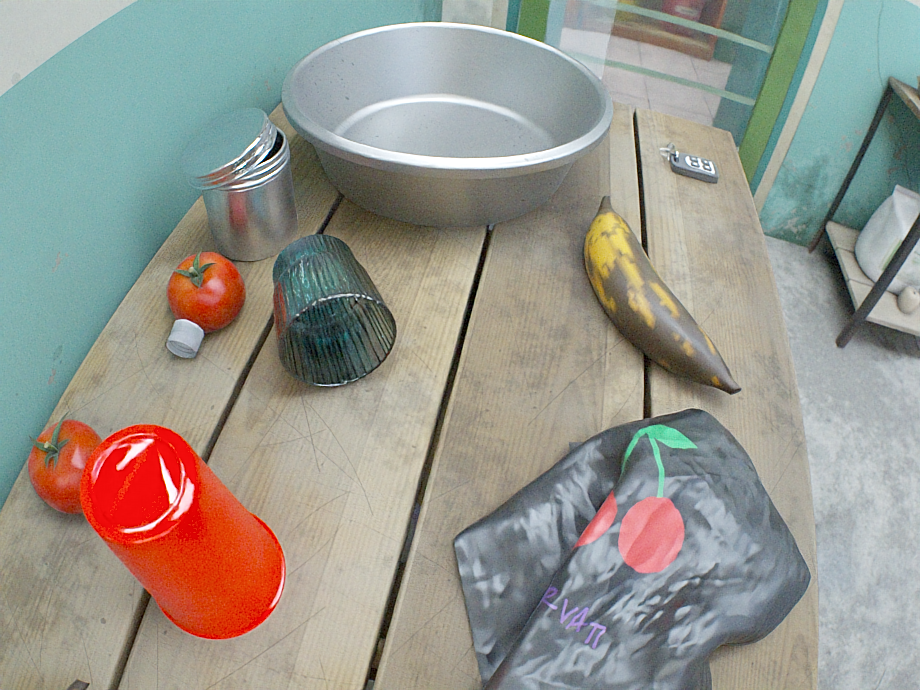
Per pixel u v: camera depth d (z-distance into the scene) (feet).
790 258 6.121
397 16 3.864
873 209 5.579
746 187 2.158
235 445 1.310
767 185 5.863
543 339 1.571
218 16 1.746
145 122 1.551
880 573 3.671
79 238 1.387
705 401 1.468
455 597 1.123
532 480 1.305
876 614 3.439
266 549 1.060
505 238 1.822
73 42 1.122
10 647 0.904
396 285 1.665
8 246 1.111
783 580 1.024
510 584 1.117
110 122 1.385
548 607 0.997
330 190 1.933
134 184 1.587
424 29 2.177
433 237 1.804
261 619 1.050
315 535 1.189
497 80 2.273
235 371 1.444
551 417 1.416
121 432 0.820
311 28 2.539
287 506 1.226
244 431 1.336
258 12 2.006
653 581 1.048
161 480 0.784
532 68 2.167
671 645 0.925
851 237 5.705
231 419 1.354
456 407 1.420
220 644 1.011
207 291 1.407
